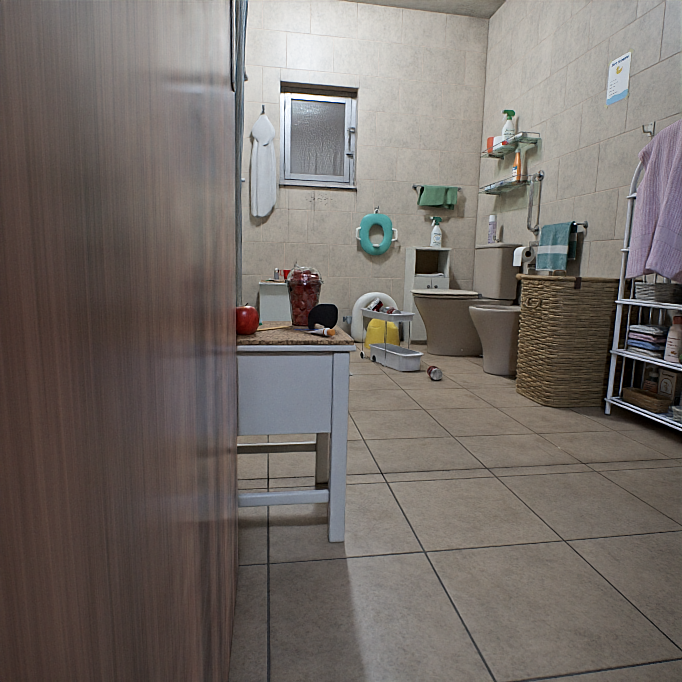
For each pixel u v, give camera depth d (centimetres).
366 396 219.9
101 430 16.3
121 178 18.4
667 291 173.7
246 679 67.9
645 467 146.8
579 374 207.8
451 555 99.2
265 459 145.8
